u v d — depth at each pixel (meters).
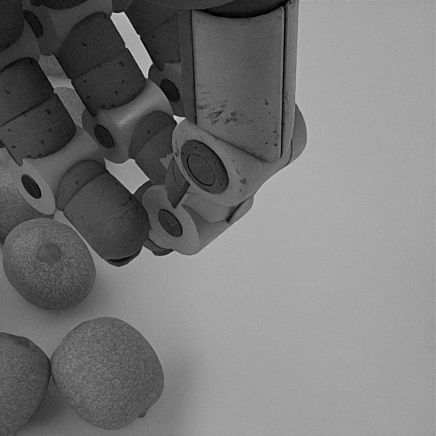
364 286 0.548
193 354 0.523
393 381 0.512
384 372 0.515
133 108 0.344
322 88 0.641
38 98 0.324
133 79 0.343
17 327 0.535
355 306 0.540
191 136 0.306
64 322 0.536
